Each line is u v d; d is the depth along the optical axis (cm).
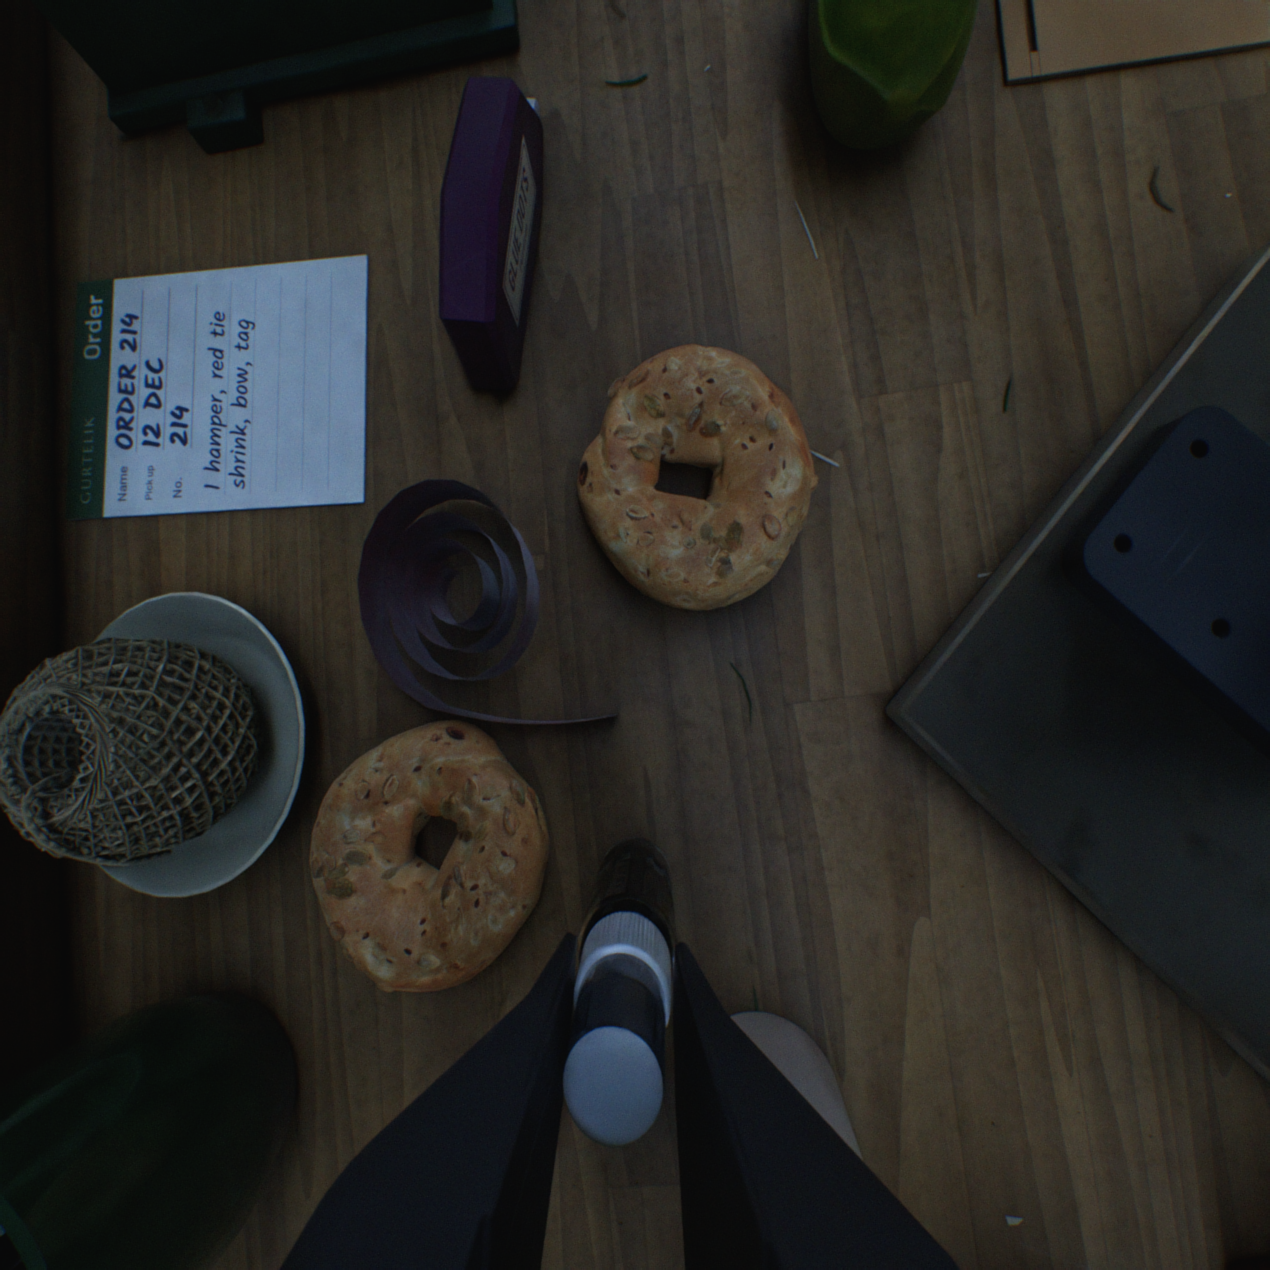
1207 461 18.0
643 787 21.4
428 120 24.2
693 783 21.3
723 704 21.4
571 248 23.2
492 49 23.6
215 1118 17.2
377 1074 21.6
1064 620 19.0
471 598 22.6
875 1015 20.1
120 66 23.4
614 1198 20.5
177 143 25.3
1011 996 19.8
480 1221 5.8
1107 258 21.3
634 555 19.3
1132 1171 19.1
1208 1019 18.5
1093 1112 19.3
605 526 19.8
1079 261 21.3
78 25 21.9
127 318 24.7
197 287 24.5
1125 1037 19.4
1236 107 21.2
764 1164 6.8
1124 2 21.6
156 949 22.7
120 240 25.2
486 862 18.8
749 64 23.1
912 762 20.6
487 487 22.8
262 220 24.6
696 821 21.2
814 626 21.3
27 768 16.8
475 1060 8.3
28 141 24.9
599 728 21.7
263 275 24.3
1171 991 19.3
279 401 23.8
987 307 21.5
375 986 21.8
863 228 22.2
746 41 23.2
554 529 22.5
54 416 24.9
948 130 22.2
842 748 20.9
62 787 17.1
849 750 20.9
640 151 23.3
